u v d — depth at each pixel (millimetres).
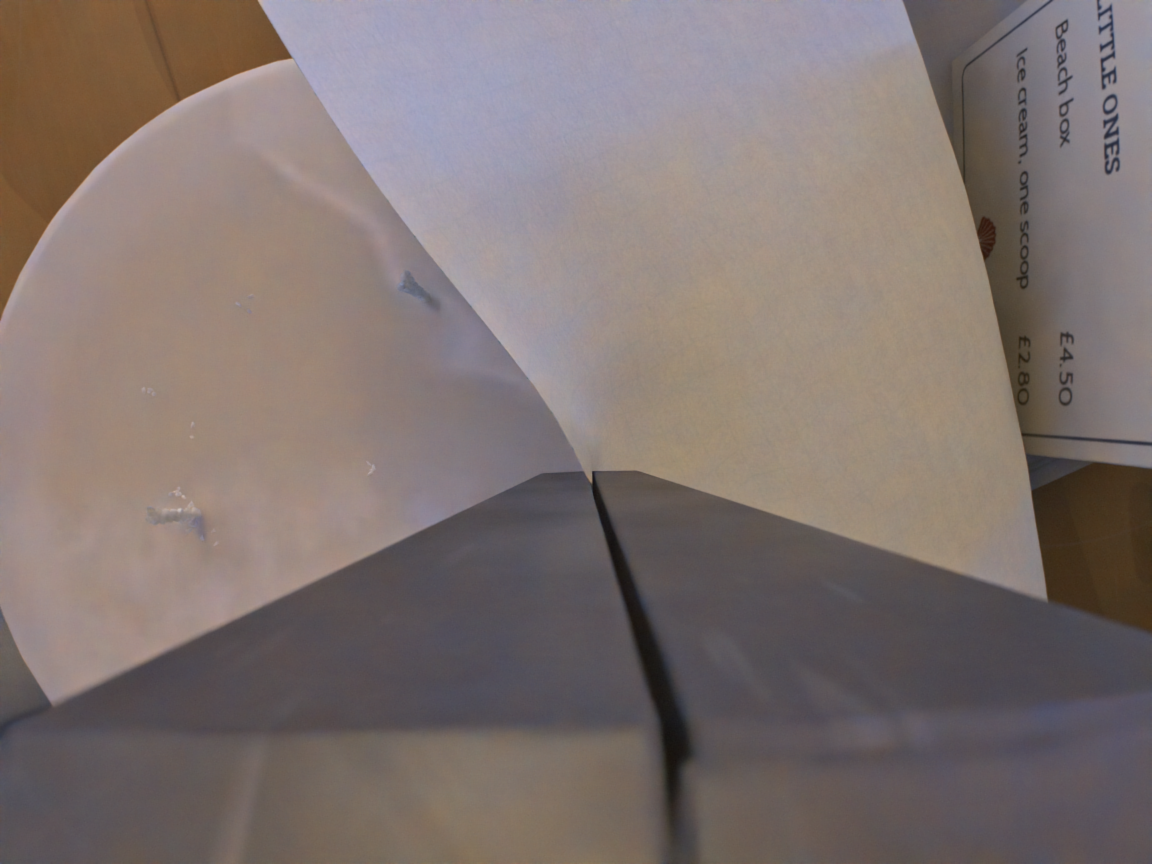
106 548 132
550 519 63
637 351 128
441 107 106
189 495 133
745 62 136
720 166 130
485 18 115
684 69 132
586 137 123
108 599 133
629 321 127
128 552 132
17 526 131
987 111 183
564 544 51
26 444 130
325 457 133
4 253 196
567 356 118
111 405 131
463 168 107
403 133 99
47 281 129
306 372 132
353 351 132
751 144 133
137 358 131
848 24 147
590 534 54
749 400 130
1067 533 208
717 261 129
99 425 131
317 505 133
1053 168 158
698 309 129
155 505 132
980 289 151
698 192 129
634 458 130
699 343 129
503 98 115
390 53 101
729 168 131
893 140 145
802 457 129
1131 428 135
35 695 450
